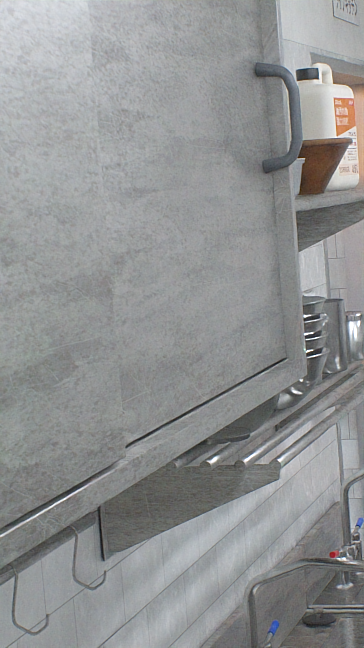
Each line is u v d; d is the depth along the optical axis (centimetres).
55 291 128.0
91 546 227.2
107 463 137.6
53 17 130.6
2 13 120.5
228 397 178.8
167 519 228.3
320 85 309.2
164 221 163.0
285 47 359.2
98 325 137.1
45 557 210.8
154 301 158.6
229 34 191.1
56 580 214.0
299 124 201.7
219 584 287.9
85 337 134.0
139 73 157.6
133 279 152.8
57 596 214.1
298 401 262.2
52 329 127.0
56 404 127.0
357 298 486.5
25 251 122.5
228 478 224.7
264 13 206.5
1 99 119.5
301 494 352.6
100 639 228.8
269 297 203.5
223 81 187.5
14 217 120.8
